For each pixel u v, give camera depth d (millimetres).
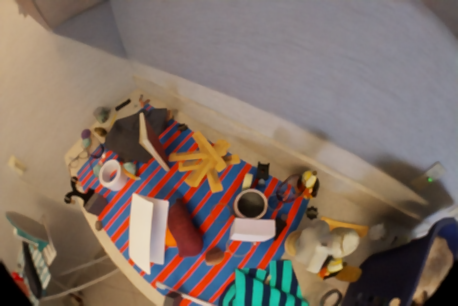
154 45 455
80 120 541
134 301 535
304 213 372
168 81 567
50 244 209
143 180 447
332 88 237
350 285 174
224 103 461
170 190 430
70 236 519
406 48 96
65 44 323
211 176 456
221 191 431
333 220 338
